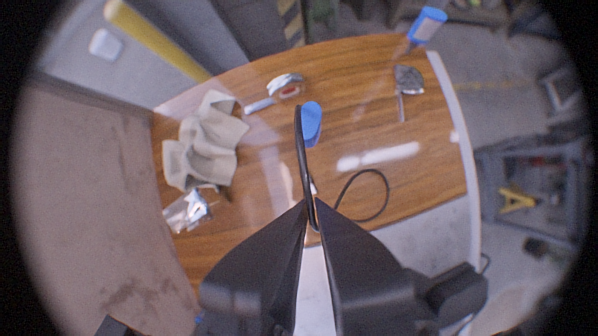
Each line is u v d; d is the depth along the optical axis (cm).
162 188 30.1
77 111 14.3
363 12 98.5
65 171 12.2
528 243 88.4
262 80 28.3
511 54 93.9
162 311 20.5
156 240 26.1
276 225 7.6
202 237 29.3
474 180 25.2
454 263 23.9
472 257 25.0
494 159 73.1
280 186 28.0
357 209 27.0
